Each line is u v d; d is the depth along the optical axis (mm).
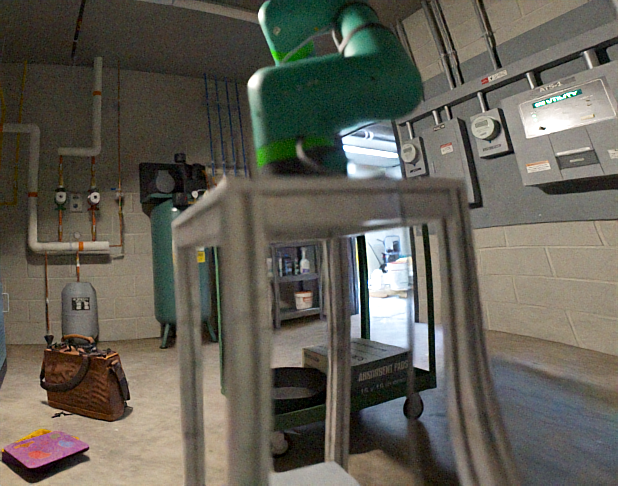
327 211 397
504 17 2073
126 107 3860
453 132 2364
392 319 3105
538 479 854
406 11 2721
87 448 1121
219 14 2892
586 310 1755
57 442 1147
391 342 2312
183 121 4039
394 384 1108
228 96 4132
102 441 1267
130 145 3795
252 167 4202
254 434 346
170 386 1978
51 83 3652
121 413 1539
